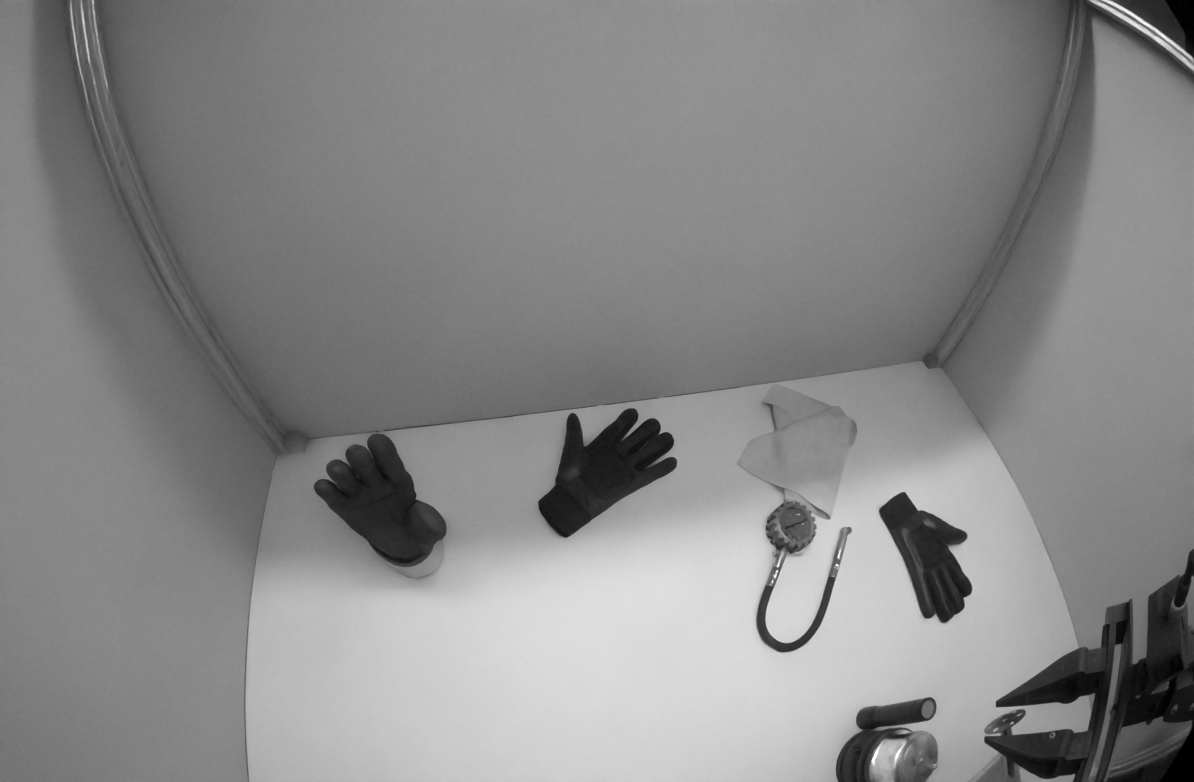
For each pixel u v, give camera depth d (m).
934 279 0.602
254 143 0.307
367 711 0.390
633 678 0.436
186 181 0.305
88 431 0.236
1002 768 0.215
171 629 0.289
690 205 0.458
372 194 0.386
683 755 0.367
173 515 0.350
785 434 0.647
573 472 0.590
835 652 0.432
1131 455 0.267
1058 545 0.426
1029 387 0.531
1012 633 0.377
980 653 0.375
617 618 0.487
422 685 0.421
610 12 0.288
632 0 0.280
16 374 0.143
